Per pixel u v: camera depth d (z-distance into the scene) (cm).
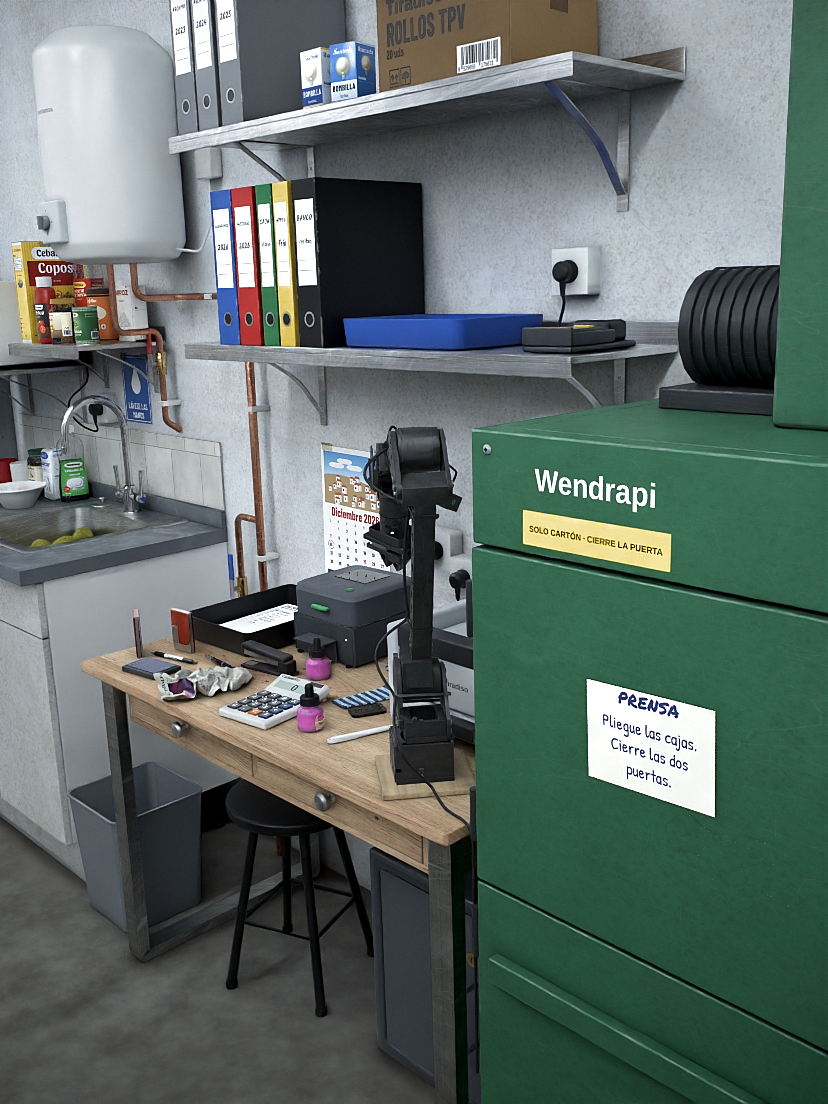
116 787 247.2
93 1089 216.1
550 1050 152.6
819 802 115.0
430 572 165.6
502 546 142.1
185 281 293.3
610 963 141.2
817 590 111.2
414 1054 216.5
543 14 173.3
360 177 236.9
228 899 276.6
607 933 140.6
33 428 376.4
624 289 193.5
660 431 134.3
